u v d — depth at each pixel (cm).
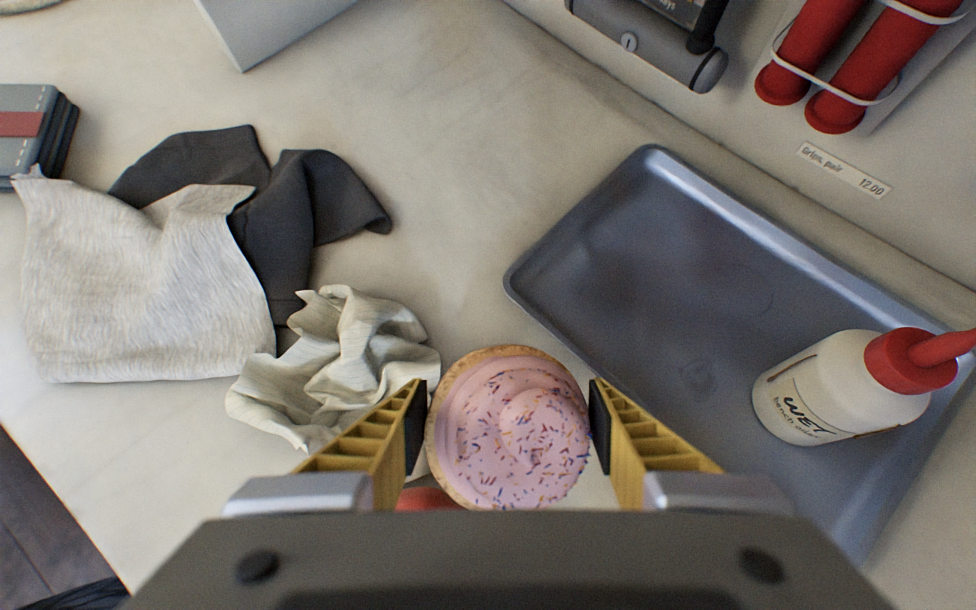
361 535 9.4
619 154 50.6
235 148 49.1
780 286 44.4
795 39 35.8
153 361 39.6
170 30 55.4
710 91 48.3
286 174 43.9
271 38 53.3
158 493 37.2
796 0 37.5
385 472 13.5
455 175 49.2
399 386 36.4
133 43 54.4
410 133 51.1
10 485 114.1
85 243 43.5
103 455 38.2
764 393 38.2
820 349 32.7
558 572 8.5
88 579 107.3
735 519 9.9
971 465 39.3
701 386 40.6
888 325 43.0
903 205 43.9
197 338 41.0
